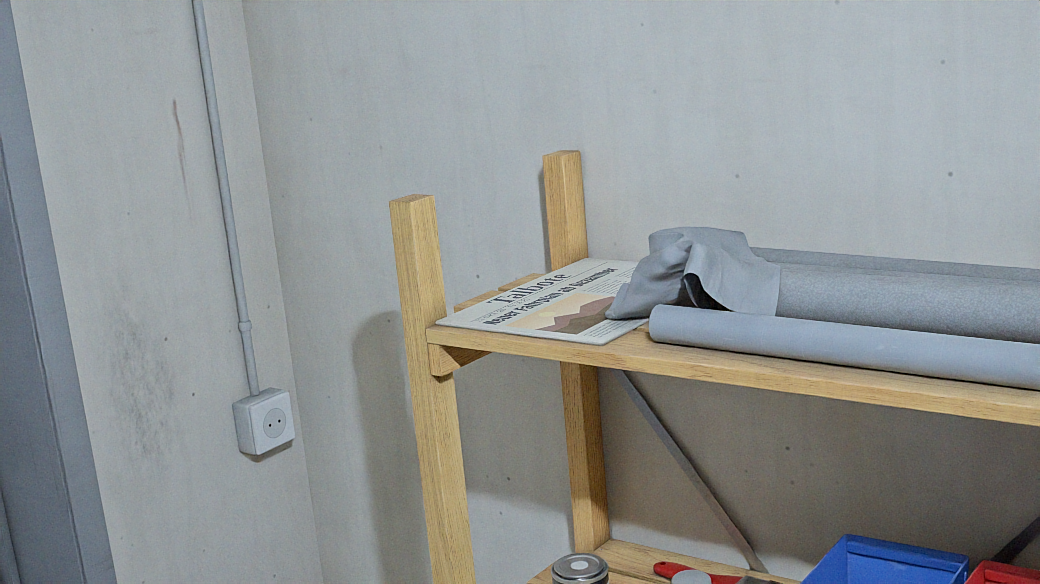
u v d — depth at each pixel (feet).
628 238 5.644
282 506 7.255
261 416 6.852
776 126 5.083
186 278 6.577
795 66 4.970
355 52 6.328
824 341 3.998
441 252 6.329
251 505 7.064
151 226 6.374
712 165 5.301
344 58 6.383
